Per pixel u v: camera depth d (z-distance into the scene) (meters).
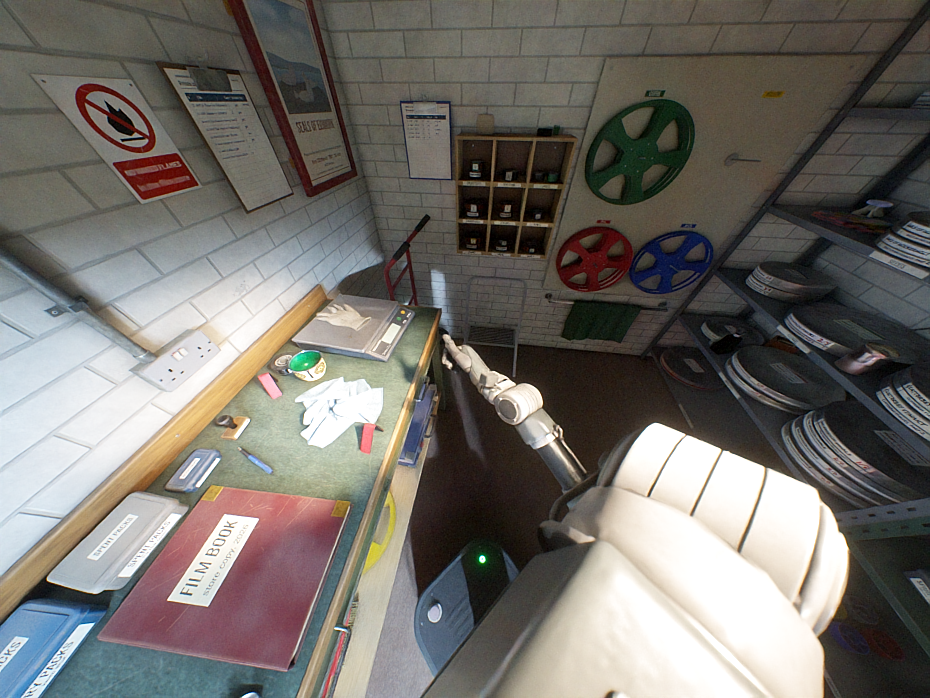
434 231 1.563
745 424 1.509
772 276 1.229
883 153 1.063
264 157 0.775
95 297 0.497
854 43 0.879
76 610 0.416
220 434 0.689
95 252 0.491
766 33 0.888
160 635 0.414
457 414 1.696
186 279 0.640
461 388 1.850
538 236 1.496
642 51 0.952
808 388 1.167
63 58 0.433
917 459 0.844
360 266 1.451
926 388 0.747
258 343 0.840
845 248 1.244
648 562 0.122
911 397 0.757
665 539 0.128
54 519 0.477
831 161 1.102
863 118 1.000
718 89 0.983
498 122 1.153
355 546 0.518
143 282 0.562
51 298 0.437
